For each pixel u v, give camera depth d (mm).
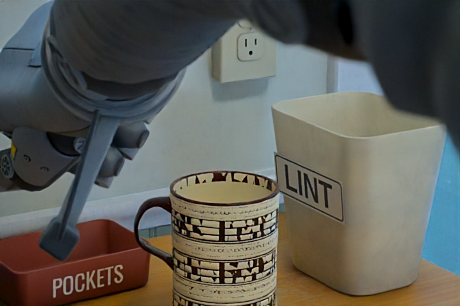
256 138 1575
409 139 1289
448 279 1380
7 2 1373
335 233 1318
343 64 1592
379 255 1321
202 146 1539
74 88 805
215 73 1512
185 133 1522
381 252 1321
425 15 291
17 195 1432
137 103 810
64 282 1296
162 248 1462
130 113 808
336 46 337
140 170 1503
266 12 339
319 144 1303
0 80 936
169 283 1366
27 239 1373
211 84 1525
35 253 1381
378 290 1337
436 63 293
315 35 333
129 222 1500
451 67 283
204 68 1515
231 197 1225
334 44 336
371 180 1283
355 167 1275
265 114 1574
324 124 1425
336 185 1294
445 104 291
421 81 305
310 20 327
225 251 1144
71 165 922
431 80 301
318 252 1355
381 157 1278
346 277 1328
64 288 1298
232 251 1144
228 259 1146
